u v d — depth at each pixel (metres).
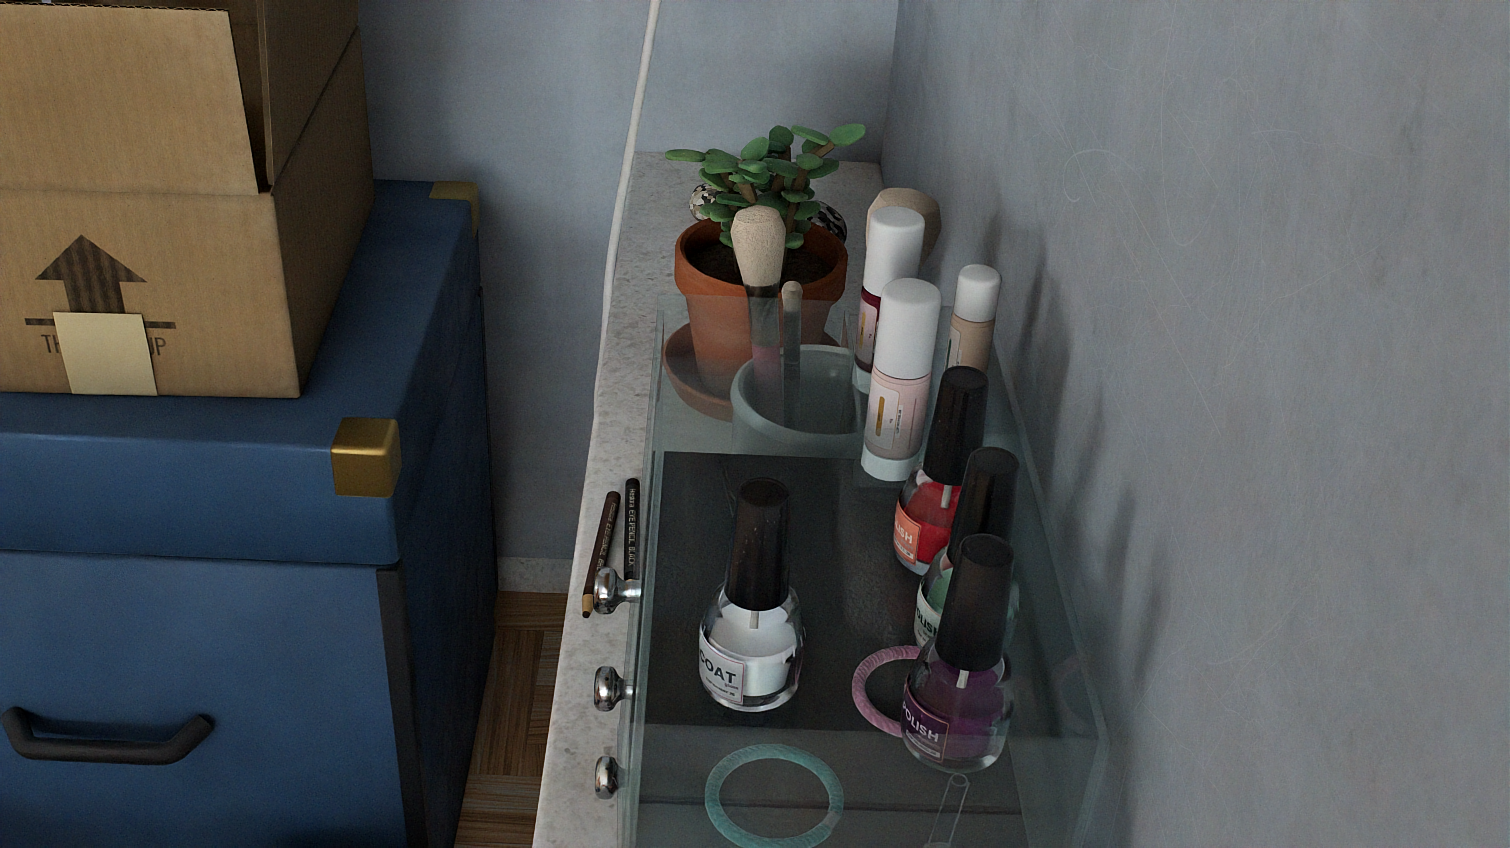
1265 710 0.338
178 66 0.728
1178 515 0.406
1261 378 0.350
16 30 0.713
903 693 0.437
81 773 0.957
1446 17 0.267
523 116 1.124
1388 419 0.284
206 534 0.847
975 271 0.547
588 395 1.266
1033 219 0.602
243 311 0.815
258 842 0.995
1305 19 0.331
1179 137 0.418
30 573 0.862
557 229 1.178
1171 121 0.426
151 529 0.844
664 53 1.097
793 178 0.799
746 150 0.772
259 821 0.983
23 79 0.729
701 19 1.083
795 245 0.811
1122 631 0.454
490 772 1.180
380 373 0.877
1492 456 0.245
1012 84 0.655
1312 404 0.320
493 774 1.179
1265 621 0.341
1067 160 0.549
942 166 0.843
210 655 0.899
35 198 0.772
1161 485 0.422
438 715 1.023
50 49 0.720
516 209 1.168
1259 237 0.355
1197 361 0.396
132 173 0.765
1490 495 0.246
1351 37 0.307
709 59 1.100
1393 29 0.288
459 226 1.036
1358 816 0.289
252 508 0.836
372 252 0.998
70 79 0.730
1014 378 0.627
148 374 0.833
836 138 0.790
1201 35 0.402
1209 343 0.387
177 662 0.902
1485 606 0.246
